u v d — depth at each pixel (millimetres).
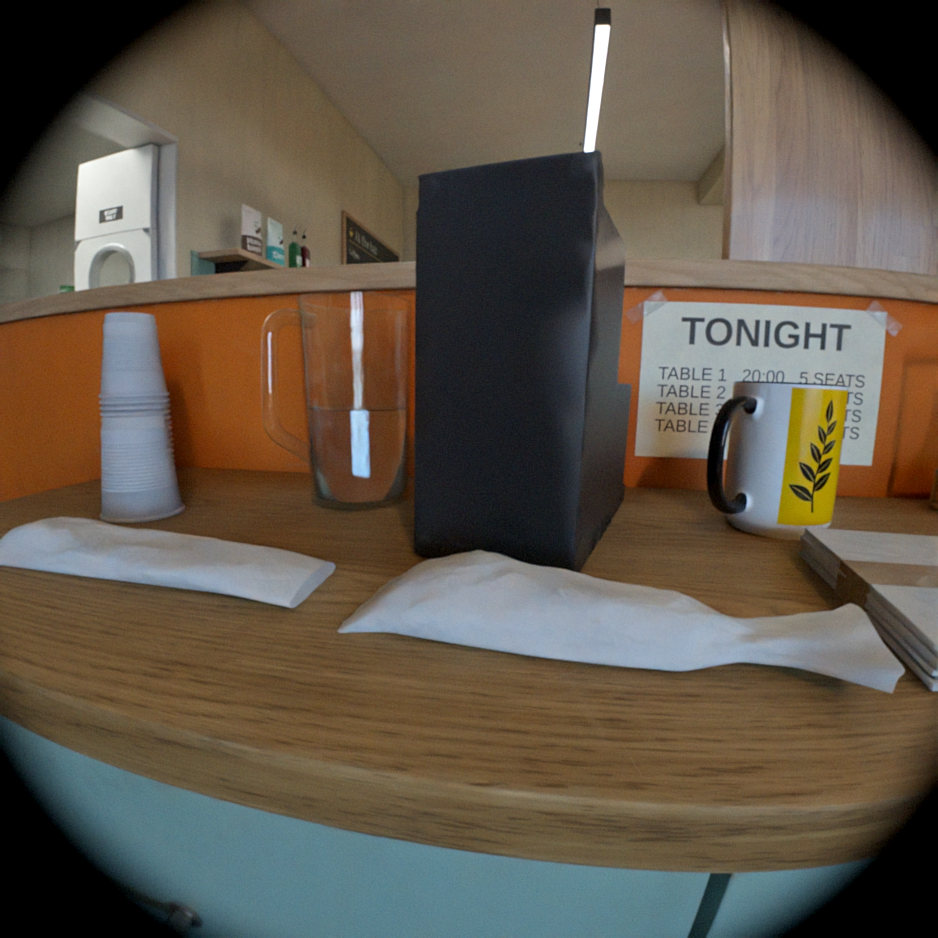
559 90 3082
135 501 372
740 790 127
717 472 344
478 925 151
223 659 191
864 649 160
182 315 603
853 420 498
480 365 273
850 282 465
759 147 557
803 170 554
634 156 4037
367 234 3987
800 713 159
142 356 463
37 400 668
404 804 137
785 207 569
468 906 149
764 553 326
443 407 286
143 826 171
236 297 584
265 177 2548
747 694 172
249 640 207
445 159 4225
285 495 480
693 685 179
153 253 1923
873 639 161
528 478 272
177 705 159
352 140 3597
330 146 3256
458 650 204
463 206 261
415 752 145
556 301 250
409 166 4370
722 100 3027
